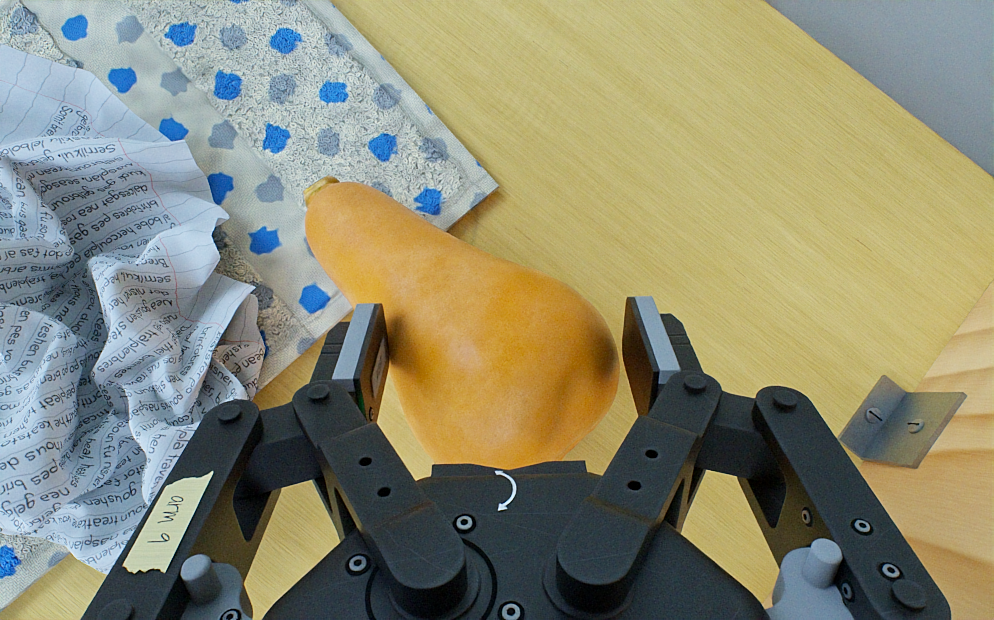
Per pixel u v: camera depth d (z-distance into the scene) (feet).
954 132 1.327
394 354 0.635
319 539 0.756
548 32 0.838
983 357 0.728
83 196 0.742
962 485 0.621
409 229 0.664
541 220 0.810
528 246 0.805
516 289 0.607
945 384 0.754
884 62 1.302
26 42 0.794
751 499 0.491
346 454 0.416
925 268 0.823
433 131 0.801
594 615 0.338
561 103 0.828
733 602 0.346
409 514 0.366
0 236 0.698
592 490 0.412
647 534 0.353
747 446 0.480
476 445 0.583
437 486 0.418
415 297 0.622
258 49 0.805
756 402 0.474
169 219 0.765
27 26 0.797
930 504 0.640
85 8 0.802
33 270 0.691
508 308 0.591
